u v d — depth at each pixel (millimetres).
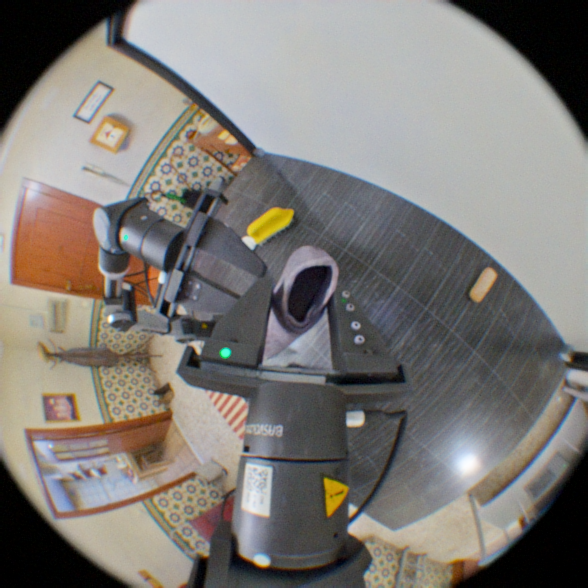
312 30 94
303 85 246
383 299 443
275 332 181
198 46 151
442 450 294
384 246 456
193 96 379
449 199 303
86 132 518
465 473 229
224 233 170
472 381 302
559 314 145
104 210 143
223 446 1522
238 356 102
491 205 209
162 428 1898
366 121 270
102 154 768
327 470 57
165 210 1574
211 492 1319
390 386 100
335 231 526
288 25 91
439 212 371
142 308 2018
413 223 424
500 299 291
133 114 728
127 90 517
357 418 92
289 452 62
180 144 1232
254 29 106
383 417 94
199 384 105
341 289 162
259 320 130
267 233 592
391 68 118
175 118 1015
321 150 485
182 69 250
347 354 109
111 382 1620
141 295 1917
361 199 499
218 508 990
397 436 91
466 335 331
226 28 99
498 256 287
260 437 70
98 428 1033
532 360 209
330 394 85
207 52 177
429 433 326
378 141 307
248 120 502
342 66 158
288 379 102
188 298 177
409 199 427
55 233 762
